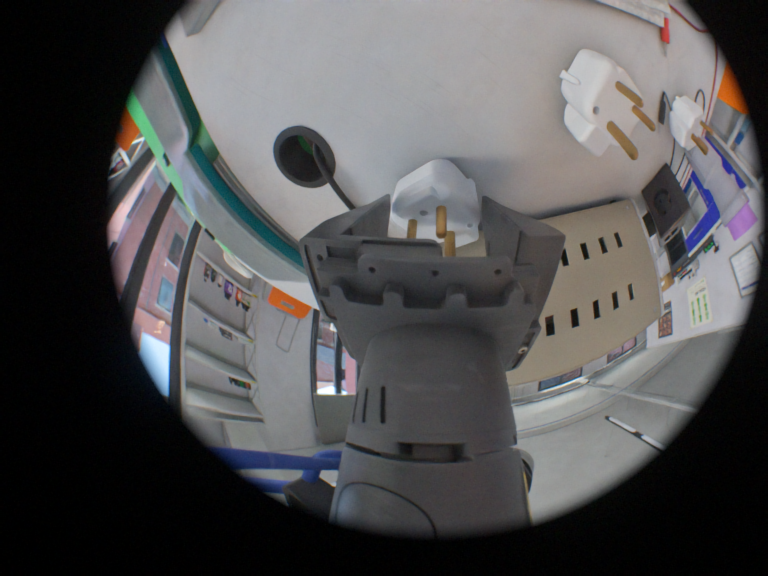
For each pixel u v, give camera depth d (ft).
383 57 0.308
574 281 0.481
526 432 5.020
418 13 0.227
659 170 0.417
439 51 0.303
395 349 0.182
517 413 10.164
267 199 0.632
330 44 0.257
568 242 0.558
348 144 0.478
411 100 0.394
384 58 0.310
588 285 0.453
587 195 0.598
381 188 0.603
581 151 0.461
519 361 0.333
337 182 0.580
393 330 0.214
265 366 3.721
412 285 0.221
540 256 0.278
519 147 0.480
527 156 0.500
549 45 0.250
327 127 0.431
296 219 0.733
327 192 0.613
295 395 4.124
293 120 0.396
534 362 0.384
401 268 0.215
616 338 0.299
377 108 0.406
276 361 4.523
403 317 0.214
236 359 2.385
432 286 0.221
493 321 0.216
